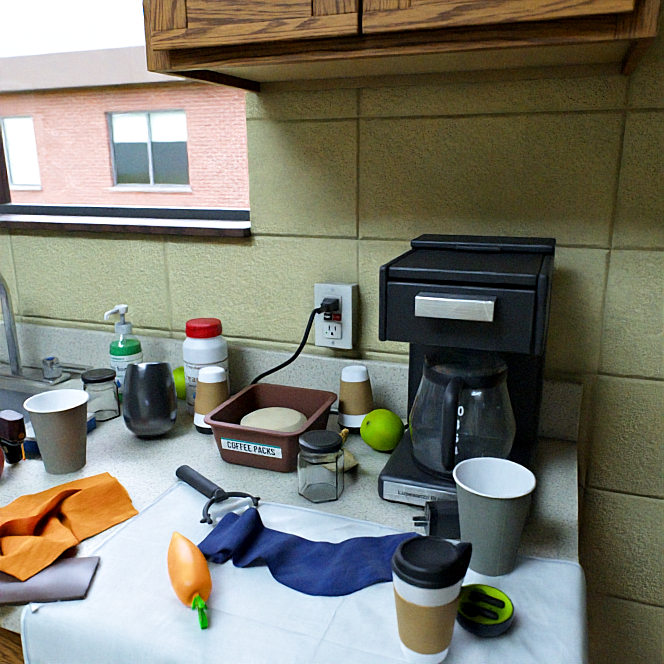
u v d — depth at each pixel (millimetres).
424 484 825
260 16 724
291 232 1135
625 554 1068
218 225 1186
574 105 922
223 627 625
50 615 644
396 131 1023
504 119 961
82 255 1318
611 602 1099
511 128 960
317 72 958
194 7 749
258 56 759
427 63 877
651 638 1090
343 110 1045
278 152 1104
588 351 1004
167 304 1273
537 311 714
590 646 1134
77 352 1366
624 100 898
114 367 1194
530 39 651
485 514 668
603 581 1094
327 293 1091
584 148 932
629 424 1011
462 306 711
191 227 1178
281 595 670
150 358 1298
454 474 698
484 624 596
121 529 793
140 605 656
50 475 933
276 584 688
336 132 1058
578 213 958
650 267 941
